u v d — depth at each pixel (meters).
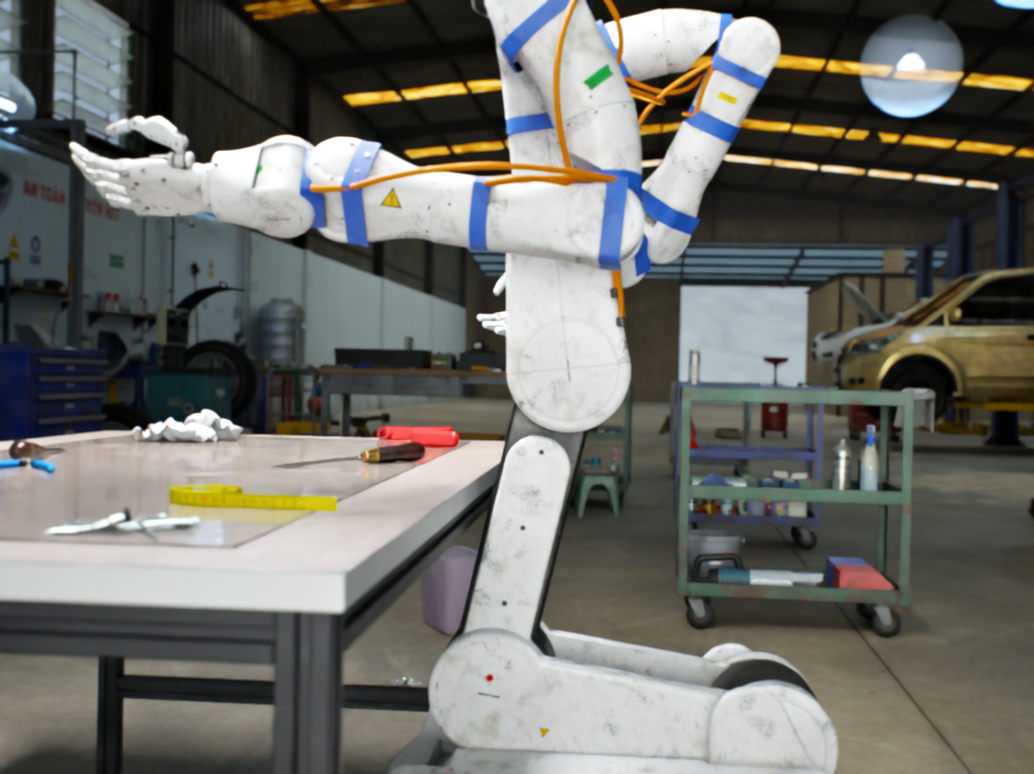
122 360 12.301
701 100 1.806
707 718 1.518
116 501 1.194
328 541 0.963
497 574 1.572
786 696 1.510
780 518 6.115
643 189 1.878
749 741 1.488
